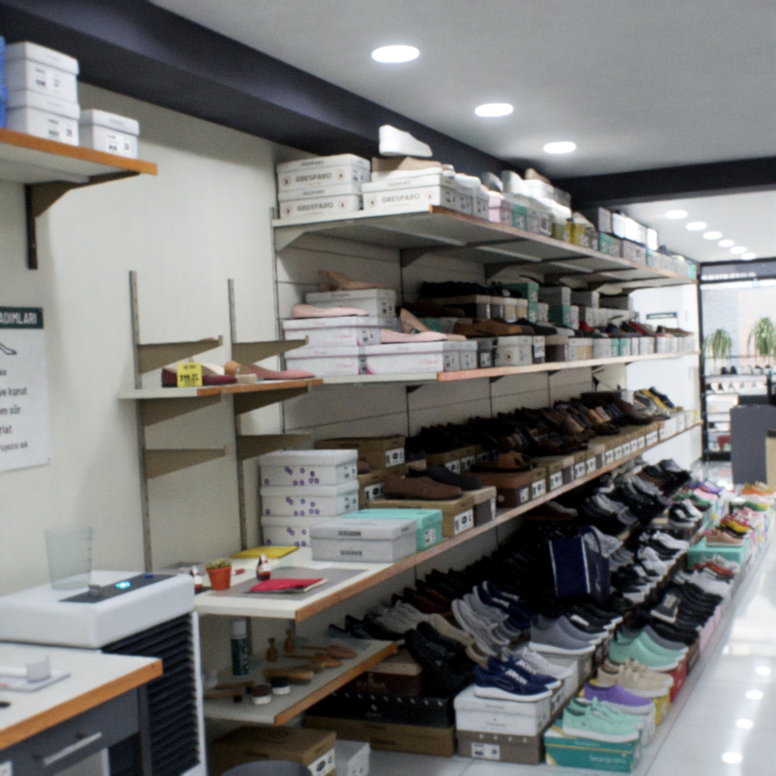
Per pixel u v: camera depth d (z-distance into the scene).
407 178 4.045
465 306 5.389
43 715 2.142
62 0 2.684
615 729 3.821
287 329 4.232
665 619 4.947
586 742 3.859
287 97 3.699
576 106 4.576
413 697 4.078
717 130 5.228
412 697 4.079
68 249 3.165
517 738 3.944
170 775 2.854
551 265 6.823
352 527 3.639
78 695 2.239
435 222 4.334
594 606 4.999
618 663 4.524
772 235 10.639
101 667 2.445
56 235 3.121
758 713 4.354
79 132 2.762
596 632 4.724
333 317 4.159
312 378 4.163
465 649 4.284
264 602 3.087
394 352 4.074
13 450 2.932
